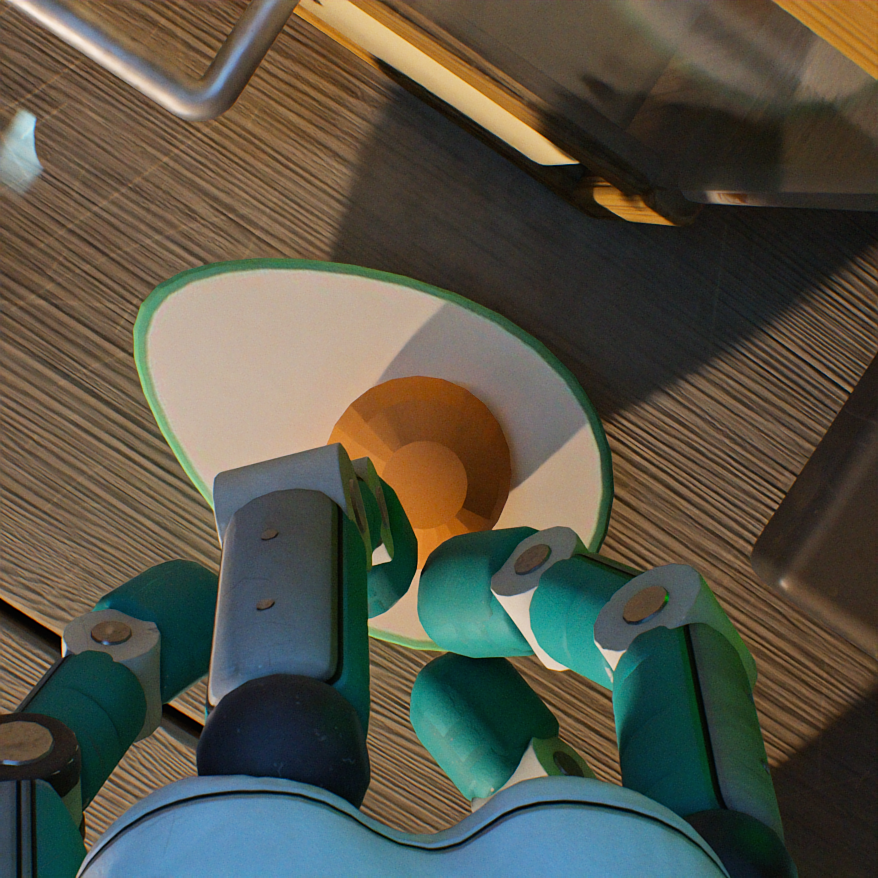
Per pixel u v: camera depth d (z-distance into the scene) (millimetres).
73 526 381
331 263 351
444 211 381
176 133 371
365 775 185
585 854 170
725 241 389
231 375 350
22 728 247
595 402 391
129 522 382
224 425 351
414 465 334
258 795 173
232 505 224
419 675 295
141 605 280
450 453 334
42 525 380
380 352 353
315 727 180
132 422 379
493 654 282
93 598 384
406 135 377
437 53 293
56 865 222
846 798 412
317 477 224
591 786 179
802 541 371
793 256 391
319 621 196
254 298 349
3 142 367
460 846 176
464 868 173
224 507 224
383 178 378
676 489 396
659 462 394
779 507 389
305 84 373
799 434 397
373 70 374
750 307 392
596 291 387
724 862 190
